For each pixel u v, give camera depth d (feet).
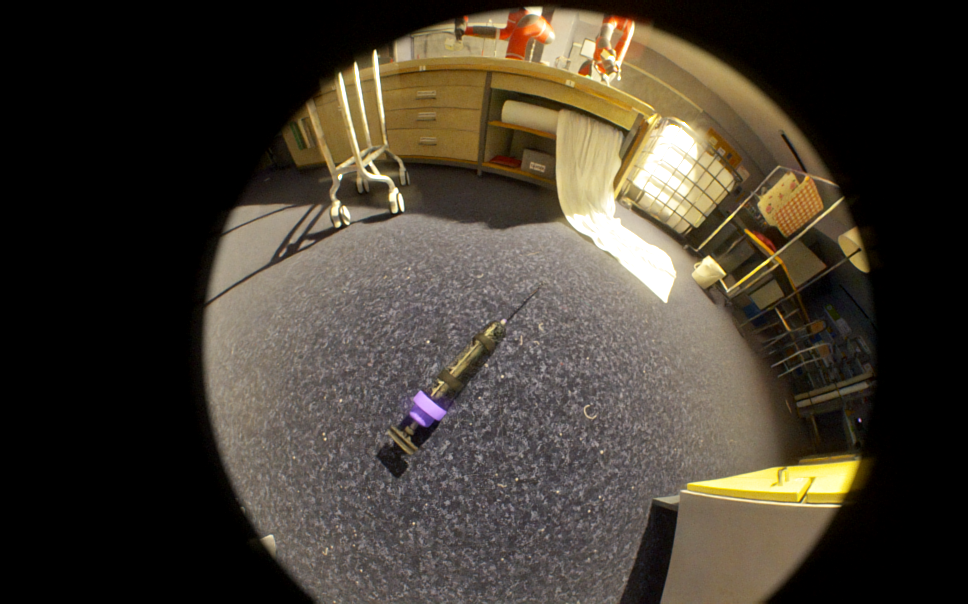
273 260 0.946
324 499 0.527
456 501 0.863
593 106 1.667
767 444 2.116
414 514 0.735
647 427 1.490
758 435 2.105
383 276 1.418
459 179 3.074
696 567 0.499
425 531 0.703
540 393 1.372
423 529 0.705
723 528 0.528
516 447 1.141
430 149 2.619
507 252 2.053
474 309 1.547
